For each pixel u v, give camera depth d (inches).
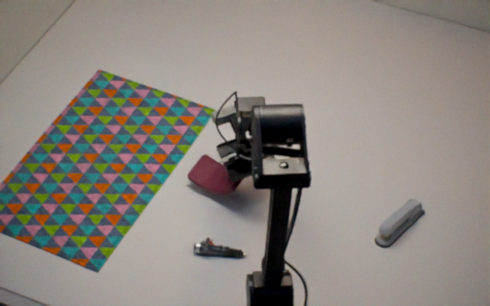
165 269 86.46
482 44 109.57
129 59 105.77
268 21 111.09
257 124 66.29
